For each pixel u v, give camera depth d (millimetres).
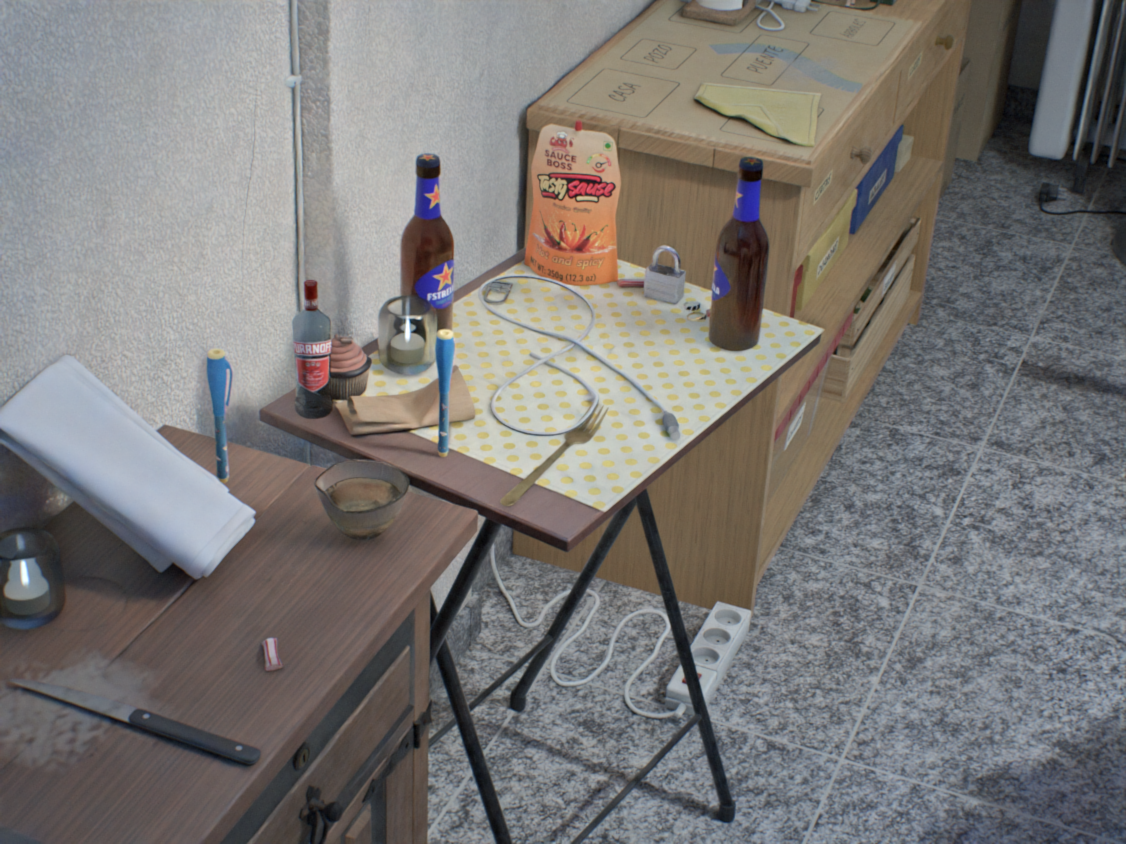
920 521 3271
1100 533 3267
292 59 2081
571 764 2707
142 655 1653
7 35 1615
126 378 1923
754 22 3041
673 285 2295
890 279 3567
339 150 2138
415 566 1782
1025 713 2852
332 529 1826
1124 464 3460
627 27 3017
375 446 2011
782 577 3113
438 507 1866
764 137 2649
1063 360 3777
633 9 3084
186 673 1635
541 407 2093
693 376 2166
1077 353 3805
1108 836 2637
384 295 2345
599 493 1955
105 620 1692
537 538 1908
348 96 2126
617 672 2886
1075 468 3440
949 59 3583
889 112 3069
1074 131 4478
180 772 1531
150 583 1741
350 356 2065
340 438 2020
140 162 1852
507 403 2096
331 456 2337
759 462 2861
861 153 2858
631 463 2006
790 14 3081
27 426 1702
